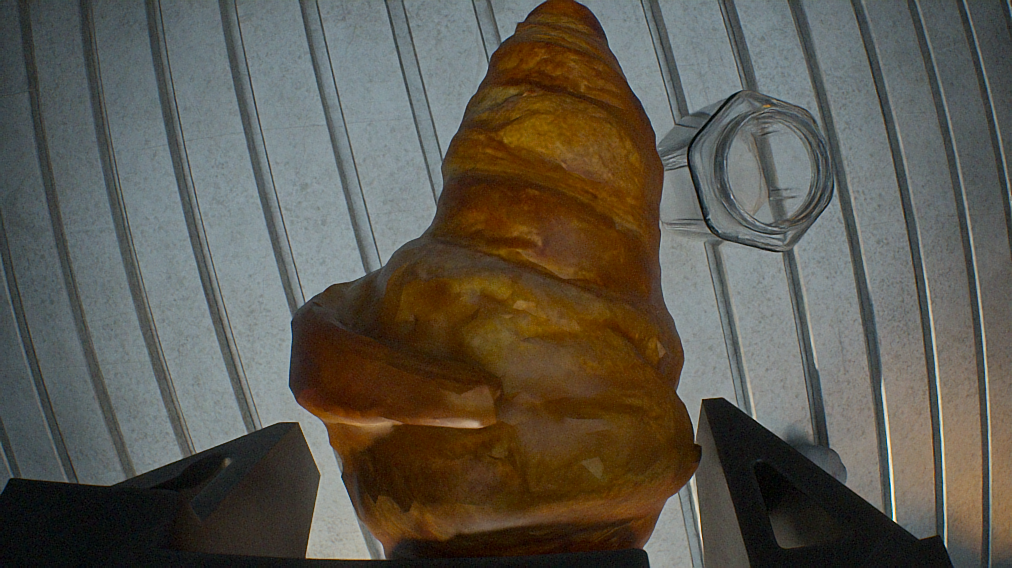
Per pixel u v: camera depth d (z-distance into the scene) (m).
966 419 0.438
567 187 0.117
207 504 0.087
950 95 0.415
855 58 0.407
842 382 0.424
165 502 0.076
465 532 0.104
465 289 0.106
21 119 0.364
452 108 0.389
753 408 0.421
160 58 0.380
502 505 0.100
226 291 0.387
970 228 0.425
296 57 0.379
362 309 0.121
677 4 0.394
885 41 0.408
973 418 0.438
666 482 0.108
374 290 0.122
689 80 0.399
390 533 0.114
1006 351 0.437
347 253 0.391
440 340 0.104
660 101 0.399
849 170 0.413
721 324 0.414
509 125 0.122
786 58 0.403
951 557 0.448
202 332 0.387
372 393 0.097
